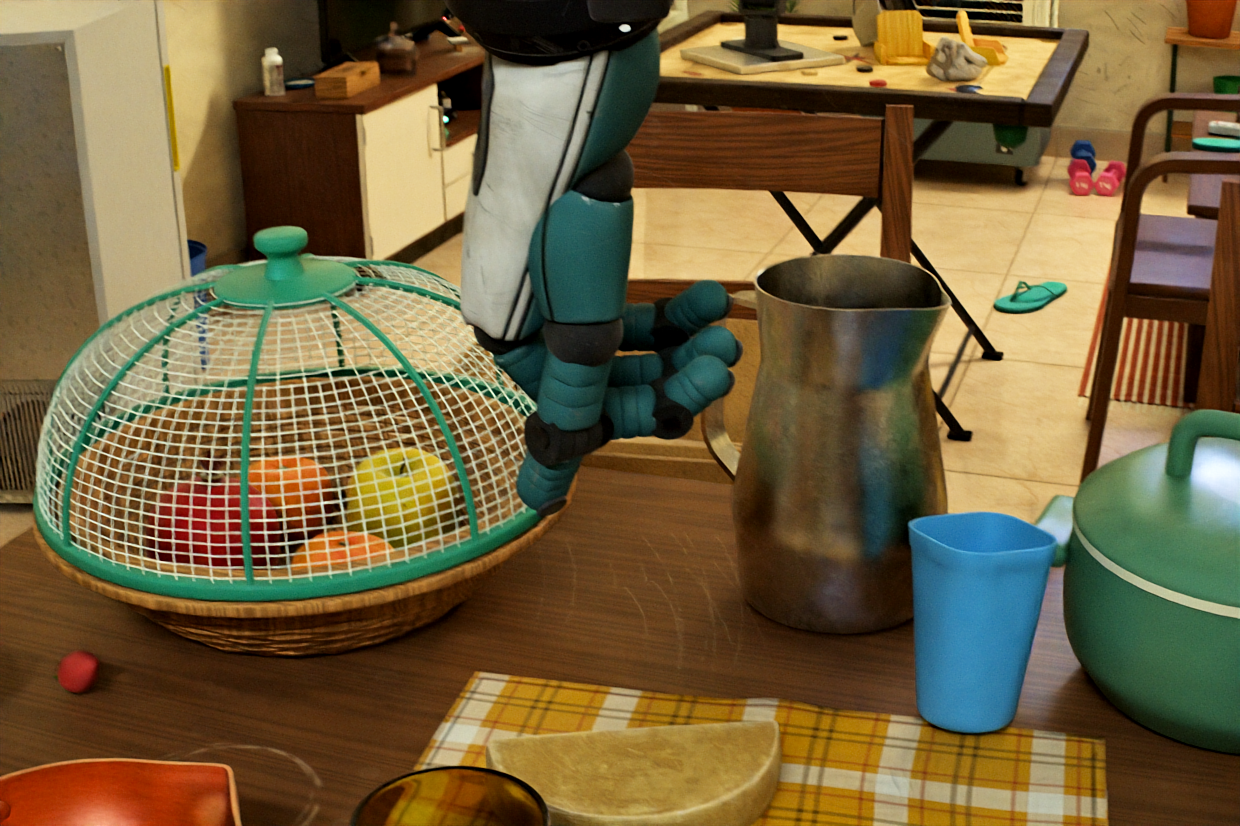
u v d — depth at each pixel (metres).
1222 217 1.254
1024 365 3.407
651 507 1.067
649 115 1.579
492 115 0.443
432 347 3.599
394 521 0.956
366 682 0.874
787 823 0.744
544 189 0.444
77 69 2.537
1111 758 0.785
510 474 1.121
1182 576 0.746
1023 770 0.775
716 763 0.741
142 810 0.680
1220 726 0.756
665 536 1.028
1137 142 2.879
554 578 0.980
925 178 4.892
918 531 0.793
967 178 4.887
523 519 0.876
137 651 0.908
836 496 0.870
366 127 3.768
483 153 0.453
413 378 0.846
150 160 2.891
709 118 1.573
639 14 0.348
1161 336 3.543
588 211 0.446
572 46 0.418
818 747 0.801
